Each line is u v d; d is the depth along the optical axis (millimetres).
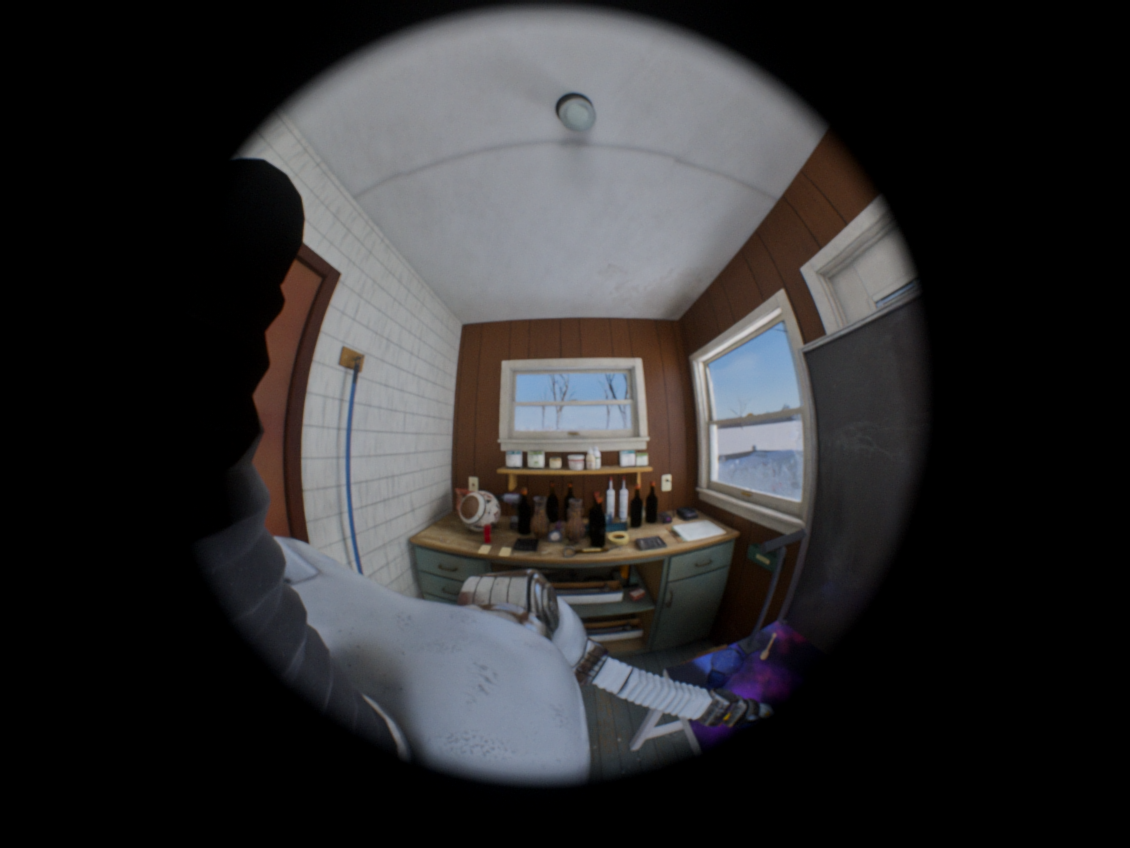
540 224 838
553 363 1620
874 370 157
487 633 83
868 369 176
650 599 856
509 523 1303
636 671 190
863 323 169
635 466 1350
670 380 1544
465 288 1291
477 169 542
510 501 1257
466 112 313
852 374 230
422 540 926
